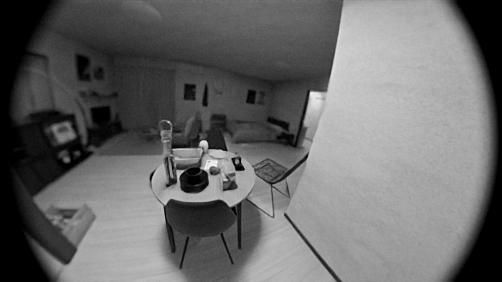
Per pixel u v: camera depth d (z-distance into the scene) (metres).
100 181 1.147
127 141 2.353
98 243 0.581
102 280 0.399
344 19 0.629
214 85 3.928
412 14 0.304
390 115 0.490
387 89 0.491
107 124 2.185
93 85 1.832
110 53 2.132
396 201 0.446
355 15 0.557
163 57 2.767
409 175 0.407
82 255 0.454
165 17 1.141
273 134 3.875
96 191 0.997
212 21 1.276
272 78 4.206
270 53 2.116
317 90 3.047
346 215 0.693
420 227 0.328
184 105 3.740
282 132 4.018
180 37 1.708
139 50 2.170
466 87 0.201
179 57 2.787
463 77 0.204
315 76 2.942
